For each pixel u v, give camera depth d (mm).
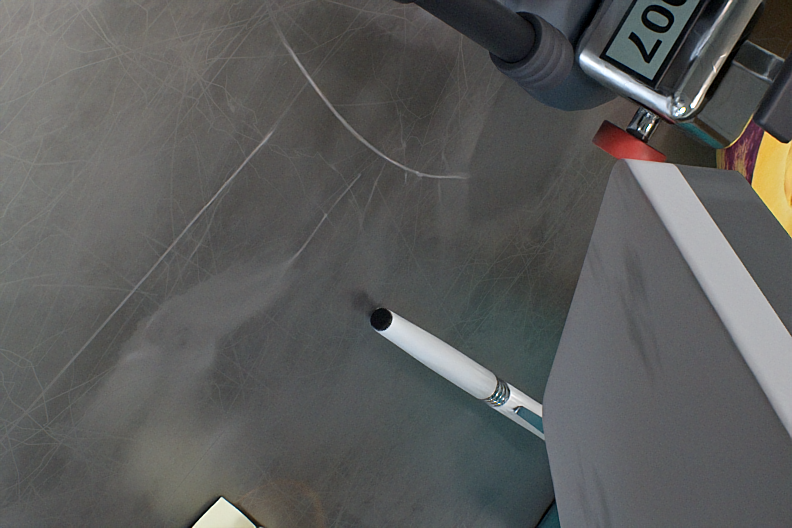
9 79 266
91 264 307
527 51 315
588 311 72
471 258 406
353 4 318
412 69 344
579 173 421
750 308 54
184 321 338
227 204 326
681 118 333
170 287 328
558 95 377
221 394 363
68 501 345
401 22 332
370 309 387
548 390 79
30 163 280
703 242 60
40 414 321
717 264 58
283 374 376
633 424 63
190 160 310
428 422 440
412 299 398
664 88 333
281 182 334
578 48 355
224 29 296
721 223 62
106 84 282
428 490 465
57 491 340
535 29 315
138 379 338
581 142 412
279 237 345
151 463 359
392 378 413
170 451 361
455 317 418
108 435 341
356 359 395
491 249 411
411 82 346
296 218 345
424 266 393
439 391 435
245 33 301
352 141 343
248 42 303
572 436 73
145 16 280
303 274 359
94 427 336
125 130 293
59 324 310
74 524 351
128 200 304
